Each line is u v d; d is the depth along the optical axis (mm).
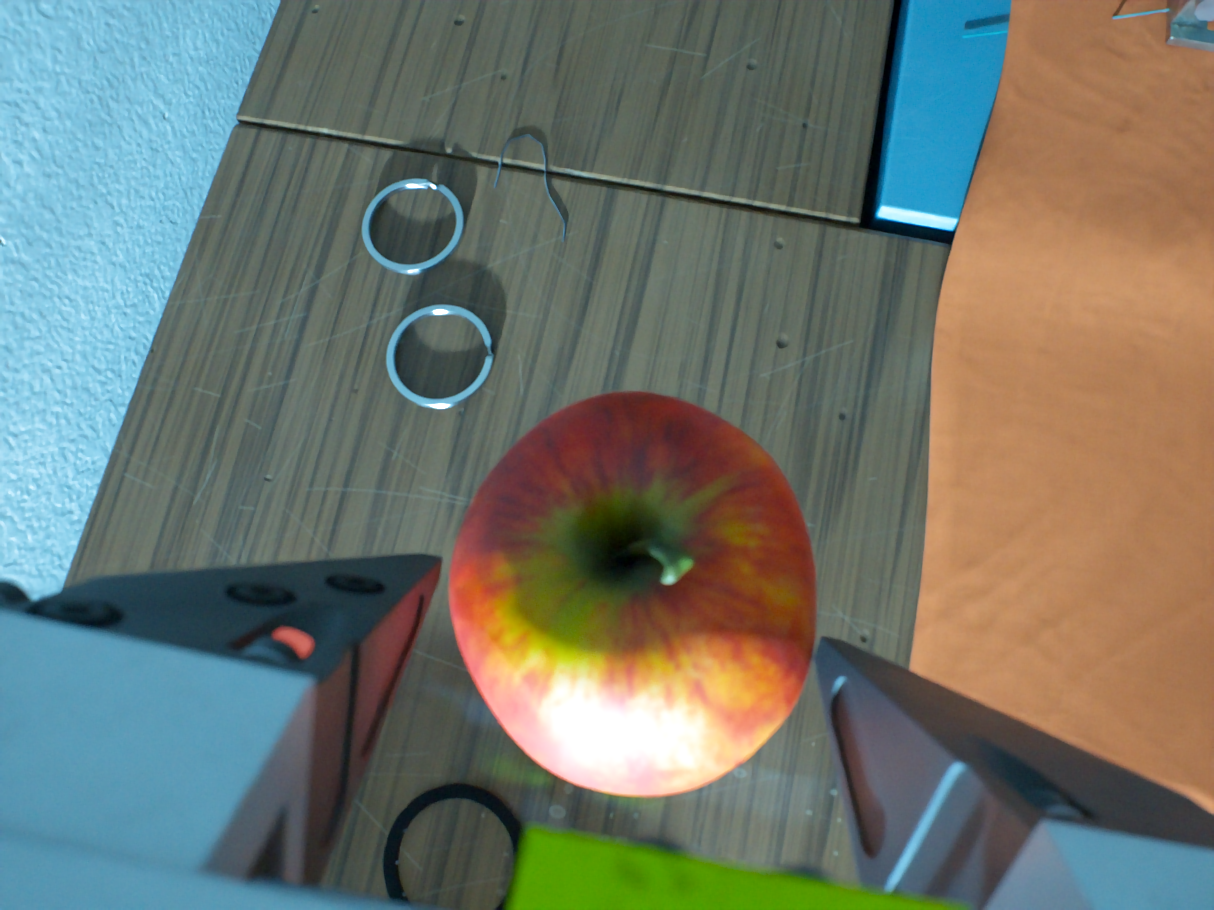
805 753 199
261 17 279
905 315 226
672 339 227
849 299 228
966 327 222
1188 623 201
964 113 236
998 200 226
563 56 252
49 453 224
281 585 97
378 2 260
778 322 227
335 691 80
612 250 235
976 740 96
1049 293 222
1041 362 219
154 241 250
